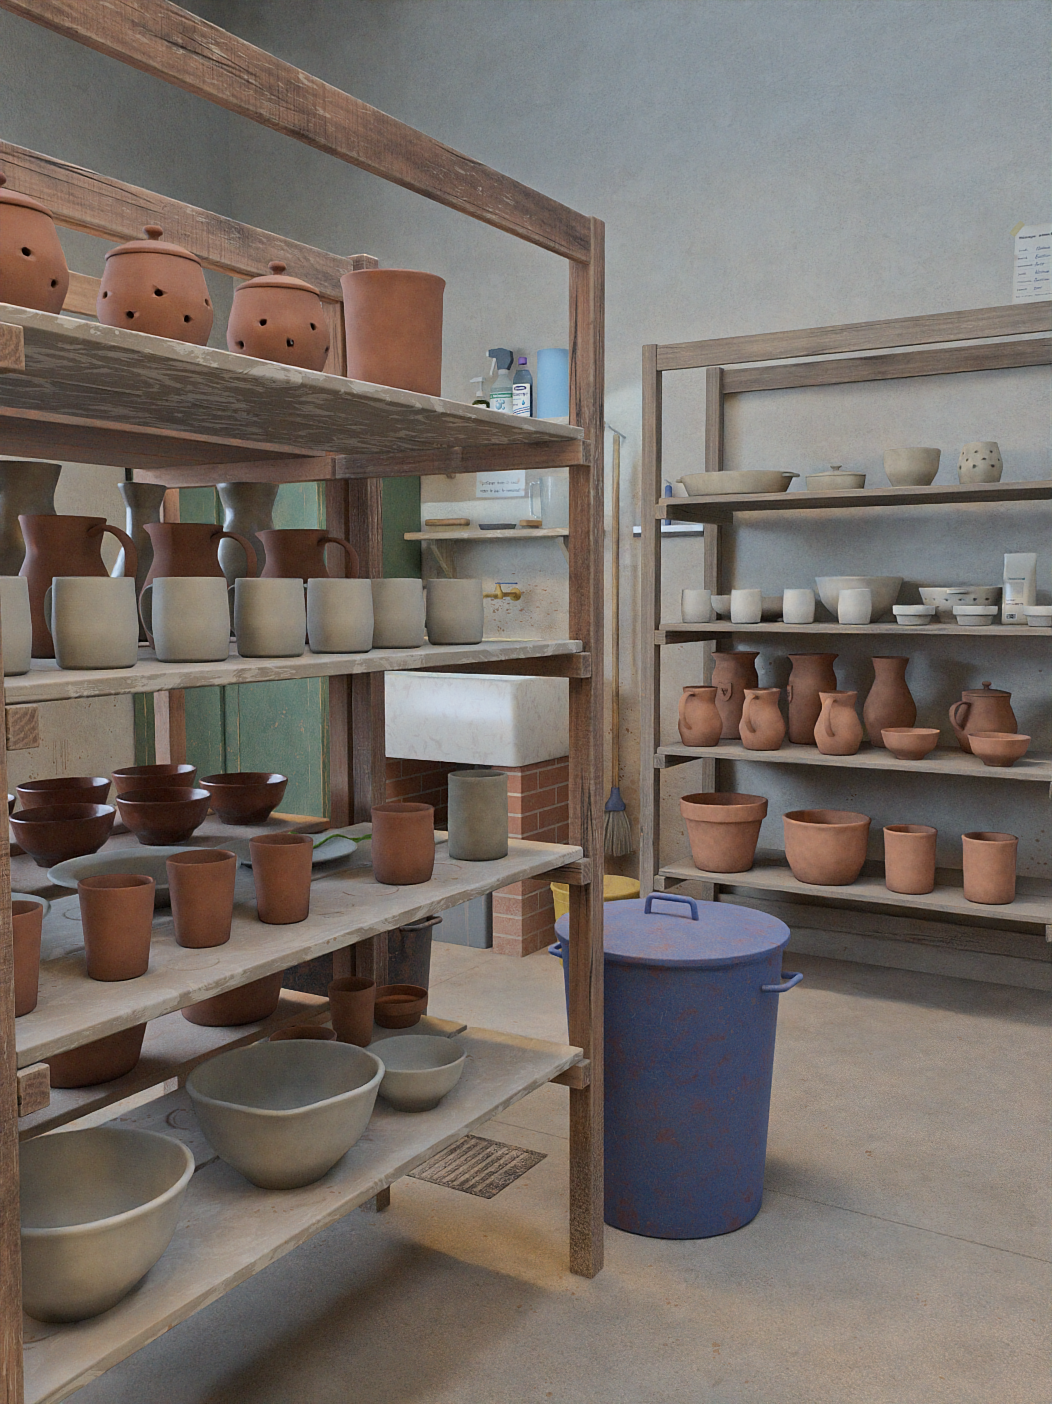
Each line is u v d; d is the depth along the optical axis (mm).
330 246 4916
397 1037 2011
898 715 3722
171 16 1318
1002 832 3814
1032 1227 2402
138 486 2100
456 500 4709
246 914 1715
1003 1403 1895
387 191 4763
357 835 2256
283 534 1993
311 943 1573
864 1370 1968
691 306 4189
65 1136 1532
